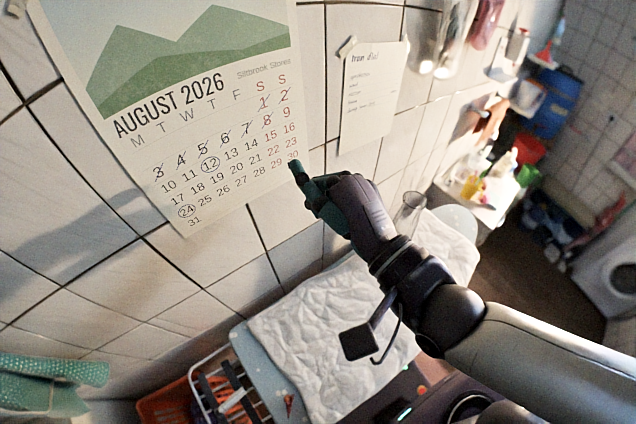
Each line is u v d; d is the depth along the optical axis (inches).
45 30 2.92
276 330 21.15
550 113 39.32
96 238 8.35
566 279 47.46
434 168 31.16
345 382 17.43
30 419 10.73
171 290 14.24
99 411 17.42
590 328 35.28
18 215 5.14
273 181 13.28
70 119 5.06
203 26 5.87
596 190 40.40
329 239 24.23
